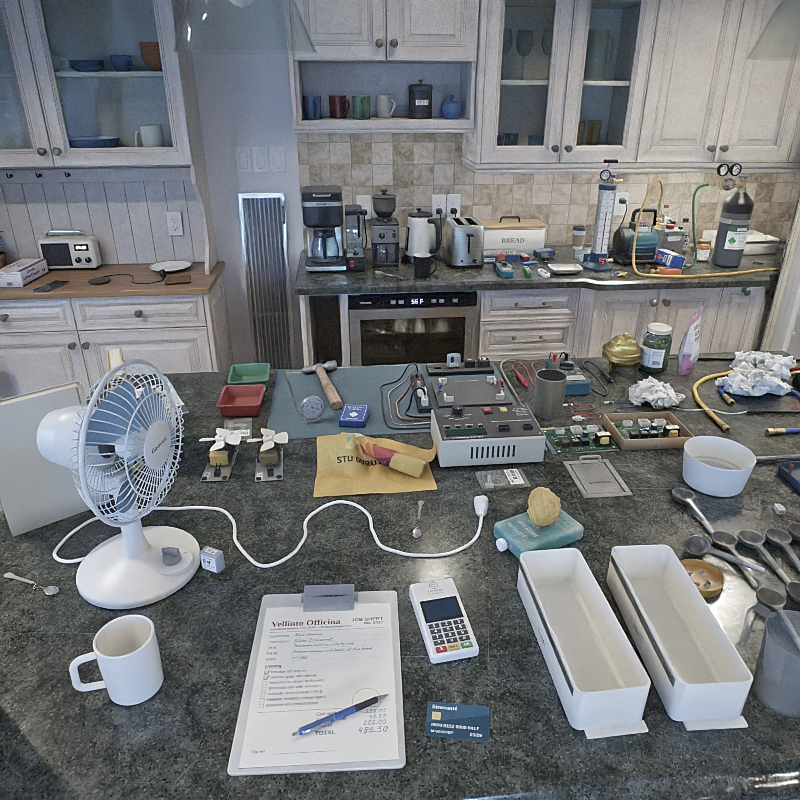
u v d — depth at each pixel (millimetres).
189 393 1810
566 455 1521
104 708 904
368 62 2965
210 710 903
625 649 929
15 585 1123
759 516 1311
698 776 823
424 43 2710
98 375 3038
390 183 3221
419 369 1958
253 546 1222
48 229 3140
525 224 3223
